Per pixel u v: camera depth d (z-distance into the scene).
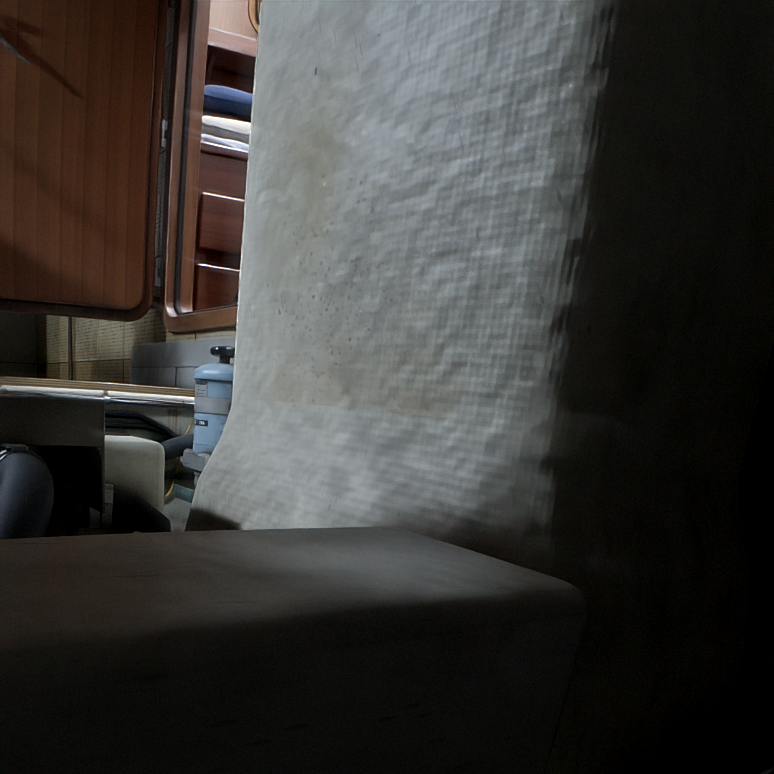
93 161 1.625
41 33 1.439
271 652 0.187
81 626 0.166
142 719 0.170
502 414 0.429
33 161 1.571
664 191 0.364
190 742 0.181
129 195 1.697
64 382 1.415
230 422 0.719
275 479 0.628
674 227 0.382
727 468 0.535
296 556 0.263
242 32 2.256
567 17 0.328
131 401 1.484
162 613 0.181
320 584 0.226
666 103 0.337
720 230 0.410
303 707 0.200
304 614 0.198
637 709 0.499
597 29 0.321
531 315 0.398
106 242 1.728
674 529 0.489
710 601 0.528
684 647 0.518
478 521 0.440
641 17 0.313
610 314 0.386
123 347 2.235
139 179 1.688
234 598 0.201
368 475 0.531
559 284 0.383
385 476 0.516
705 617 0.529
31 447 0.653
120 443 0.779
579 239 0.370
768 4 0.349
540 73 0.351
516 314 0.405
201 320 1.704
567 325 0.390
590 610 0.431
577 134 0.348
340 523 0.541
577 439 0.416
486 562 0.293
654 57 0.323
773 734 0.721
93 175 1.641
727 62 0.350
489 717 0.260
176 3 1.546
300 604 0.202
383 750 0.230
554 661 0.271
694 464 0.500
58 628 0.163
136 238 1.753
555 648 0.268
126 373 2.244
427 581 0.246
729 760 0.742
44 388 1.384
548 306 0.391
